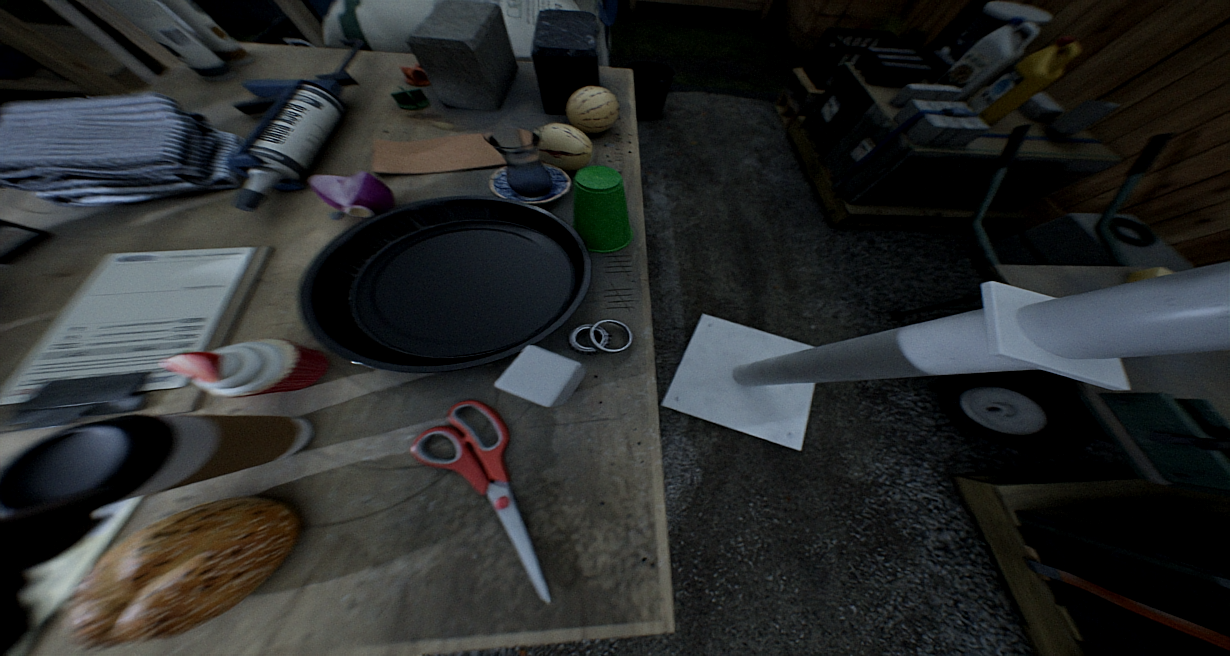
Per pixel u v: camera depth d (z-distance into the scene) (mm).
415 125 452
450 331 296
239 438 192
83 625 157
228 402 254
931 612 789
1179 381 721
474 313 307
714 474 907
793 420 988
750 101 1996
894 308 1262
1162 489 867
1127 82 1206
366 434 250
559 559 220
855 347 525
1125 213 1209
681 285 1234
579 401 275
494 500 228
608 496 241
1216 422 598
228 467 190
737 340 1114
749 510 869
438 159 413
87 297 282
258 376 224
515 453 251
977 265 1419
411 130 445
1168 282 238
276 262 322
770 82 2139
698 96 1976
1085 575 690
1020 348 306
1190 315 225
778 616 762
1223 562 557
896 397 1065
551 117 487
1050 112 1219
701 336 1112
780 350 1108
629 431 266
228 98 450
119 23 483
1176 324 232
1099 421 699
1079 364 302
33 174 292
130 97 324
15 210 329
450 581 209
